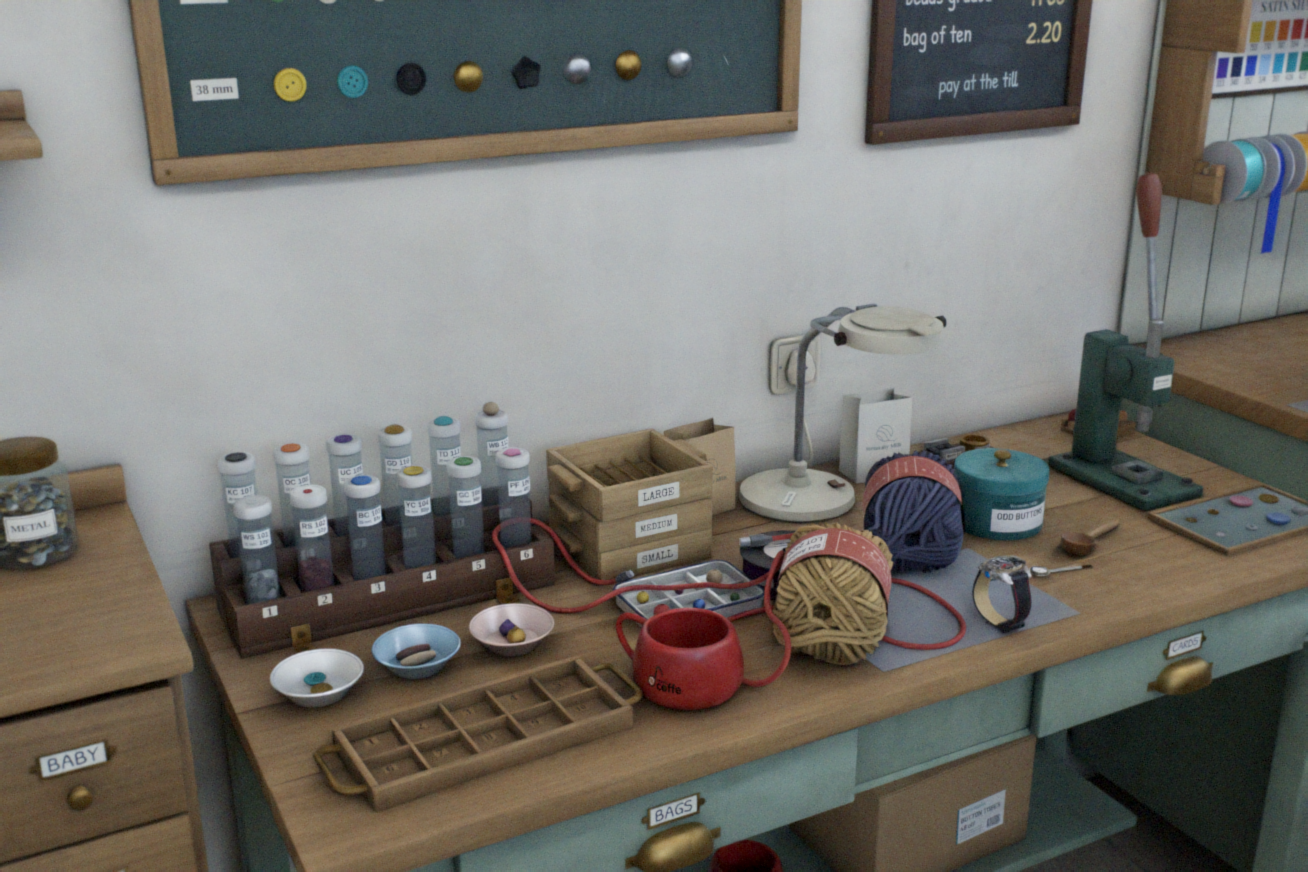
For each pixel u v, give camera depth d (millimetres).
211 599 1738
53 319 1572
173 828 1367
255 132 1601
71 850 1324
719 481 1963
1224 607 1758
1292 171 2197
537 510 1952
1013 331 2273
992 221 2178
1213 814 2361
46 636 1346
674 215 1906
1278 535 1882
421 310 1776
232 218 1629
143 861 1363
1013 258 2223
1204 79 2147
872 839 2086
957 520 1749
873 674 1561
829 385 2128
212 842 1876
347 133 1651
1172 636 1745
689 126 1848
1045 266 2261
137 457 1665
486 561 1711
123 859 1352
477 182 1757
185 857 1383
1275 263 2504
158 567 1720
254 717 1483
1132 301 2364
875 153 2031
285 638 1617
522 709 1460
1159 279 2378
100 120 1530
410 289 1760
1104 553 1852
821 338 2092
